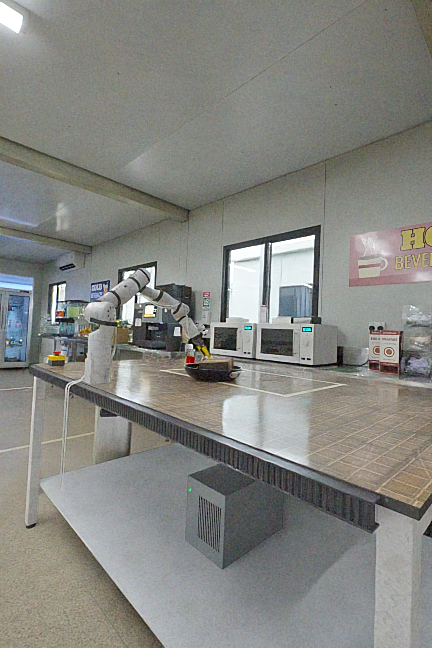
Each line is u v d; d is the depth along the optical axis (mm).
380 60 1796
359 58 1789
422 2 1351
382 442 700
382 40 1675
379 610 471
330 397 1190
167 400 1022
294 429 768
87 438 3181
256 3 1514
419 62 1798
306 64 1844
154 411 891
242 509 1265
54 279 7750
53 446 2935
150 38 1720
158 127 2478
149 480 1864
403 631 447
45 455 2726
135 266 5053
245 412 912
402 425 846
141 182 3426
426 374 1991
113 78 2008
